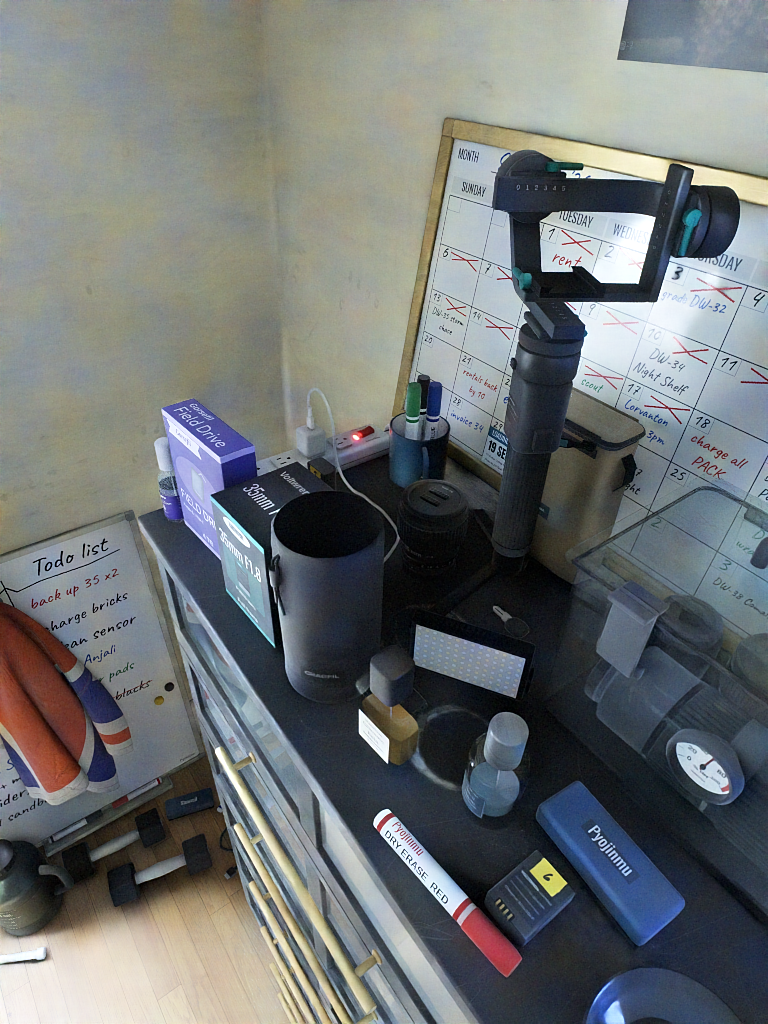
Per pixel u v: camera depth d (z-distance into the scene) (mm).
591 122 666
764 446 594
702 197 476
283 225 1262
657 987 411
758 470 603
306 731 575
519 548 671
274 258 1318
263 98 1144
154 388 1308
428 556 706
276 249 1308
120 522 1408
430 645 606
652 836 508
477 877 480
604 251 681
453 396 916
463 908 447
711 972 432
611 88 635
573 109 677
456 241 847
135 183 1092
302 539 577
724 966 435
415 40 821
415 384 811
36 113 960
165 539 779
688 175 468
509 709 601
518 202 561
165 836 1654
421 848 481
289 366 1459
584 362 731
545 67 686
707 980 429
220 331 1331
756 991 424
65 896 1568
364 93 936
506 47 716
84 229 1082
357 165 1008
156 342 1261
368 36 888
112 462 1336
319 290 1236
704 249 495
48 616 1401
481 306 837
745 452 609
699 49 556
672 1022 404
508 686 598
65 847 1662
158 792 1772
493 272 809
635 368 682
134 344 1237
